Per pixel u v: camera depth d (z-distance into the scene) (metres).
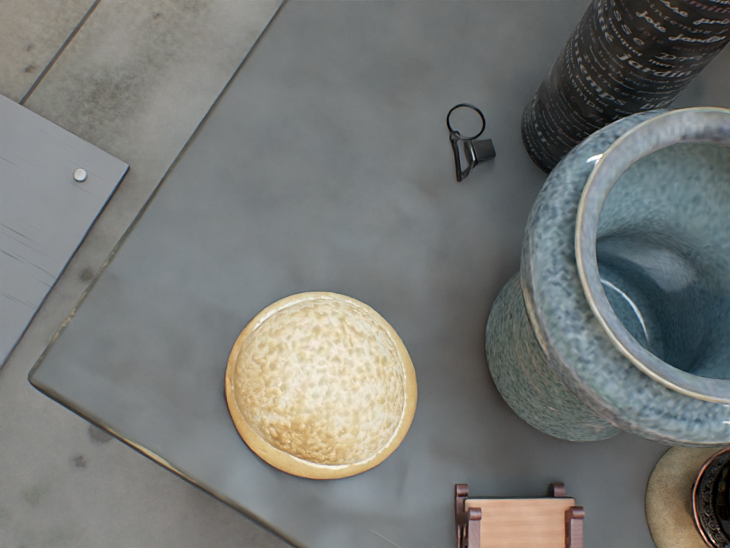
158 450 0.623
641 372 0.454
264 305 0.651
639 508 0.647
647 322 0.665
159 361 0.636
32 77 1.595
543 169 0.692
